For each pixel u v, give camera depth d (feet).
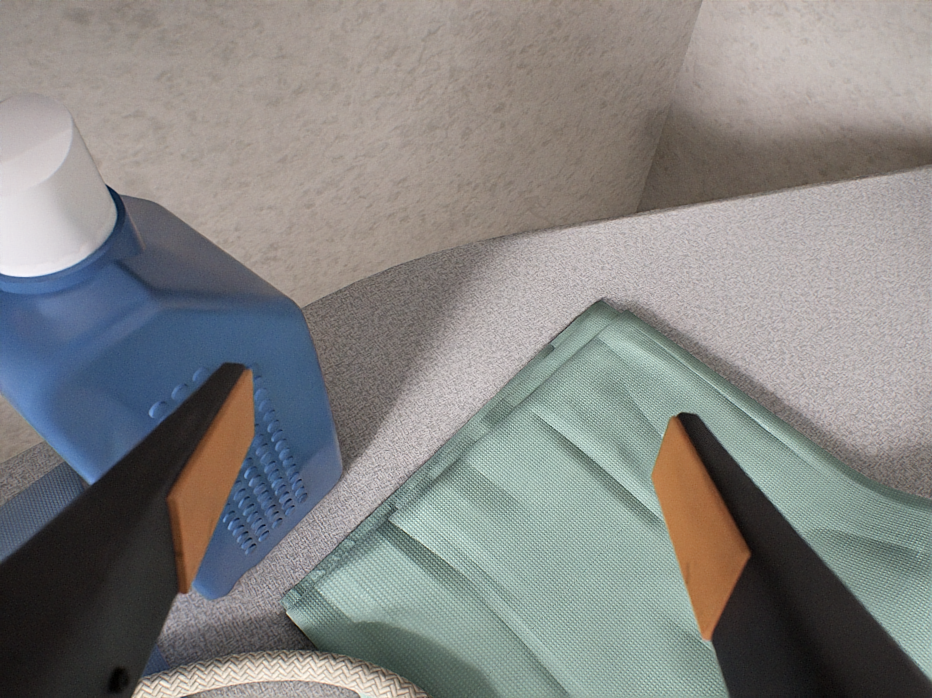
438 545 0.828
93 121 1.066
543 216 2.131
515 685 0.744
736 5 1.795
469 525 0.844
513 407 0.952
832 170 1.806
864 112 1.660
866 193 1.273
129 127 1.110
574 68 1.726
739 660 0.272
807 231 1.204
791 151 1.878
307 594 0.792
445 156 1.651
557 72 1.696
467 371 0.999
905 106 1.574
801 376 1.019
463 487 0.874
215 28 1.087
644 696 0.741
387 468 0.904
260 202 1.392
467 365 1.006
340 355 1.006
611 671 0.756
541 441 0.917
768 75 1.821
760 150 1.958
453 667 0.750
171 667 0.751
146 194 1.215
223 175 1.291
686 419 0.363
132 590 0.233
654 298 1.097
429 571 0.809
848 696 0.213
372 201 1.599
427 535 0.835
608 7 1.646
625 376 0.985
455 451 0.908
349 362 1.000
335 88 1.315
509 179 1.882
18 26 0.911
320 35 1.215
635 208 2.499
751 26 1.791
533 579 0.811
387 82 1.384
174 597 0.279
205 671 0.721
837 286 1.130
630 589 0.810
